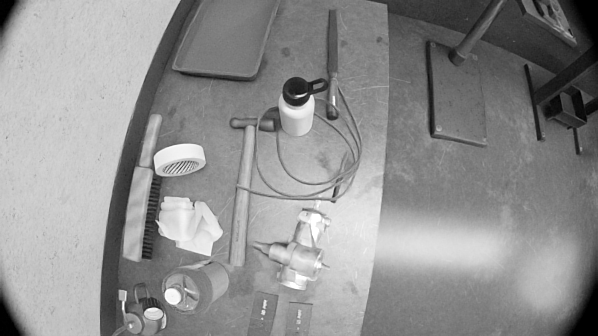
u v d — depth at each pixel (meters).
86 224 0.479
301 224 0.575
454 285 1.367
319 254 0.526
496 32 1.614
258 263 0.602
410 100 1.624
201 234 0.609
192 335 0.559
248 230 0.619
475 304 1.331
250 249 0.609
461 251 1.413
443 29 1.768
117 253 0.591
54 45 0.315
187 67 0.713
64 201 0.408
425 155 1.545
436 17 1.704
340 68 0.710
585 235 1.381
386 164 1.534
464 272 1.383
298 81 0.510
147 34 0.598
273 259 0.547
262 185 0.642
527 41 1.545
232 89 0.698
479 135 1.511
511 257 1.388
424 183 1.508
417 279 1.385
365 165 0.651
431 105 1.589
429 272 1.392
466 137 1.508
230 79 0.705
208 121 0.678
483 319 1.302
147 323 0.491
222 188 0.641
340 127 0.672
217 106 0.687
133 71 0.583
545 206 1.456
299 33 0.737
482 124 1.528
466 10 1.533
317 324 0.568
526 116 1.612
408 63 1.687
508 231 1.428
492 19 1.147
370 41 0.732
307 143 0.664
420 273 1.393
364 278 0.592
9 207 0.264
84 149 0.459
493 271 1.374
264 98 0.691
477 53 1.726
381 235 1.446
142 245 0.552
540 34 1.406
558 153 1.546
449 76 1.603
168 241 0.612
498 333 1.267
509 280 1.352
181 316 0.570
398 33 1.745
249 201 0.634
